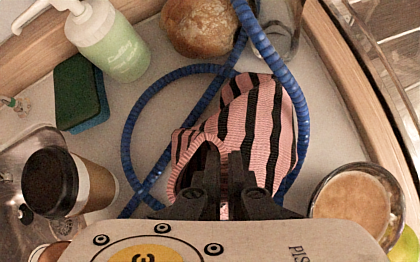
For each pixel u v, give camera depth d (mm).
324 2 348
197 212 104
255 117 222
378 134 246
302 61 298
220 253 68
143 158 304
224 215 199
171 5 284
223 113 228
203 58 311
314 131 279
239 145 211
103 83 332
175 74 306
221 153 153
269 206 106
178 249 71
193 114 294
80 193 212
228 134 216
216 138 154
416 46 324
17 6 320
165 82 310
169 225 83
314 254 66
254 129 217
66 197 197
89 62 312
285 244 72
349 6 296
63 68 318
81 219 481
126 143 295
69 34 230
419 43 324
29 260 463
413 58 321
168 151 289
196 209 106
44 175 203
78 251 68
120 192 299
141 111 317
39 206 196
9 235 470
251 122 220
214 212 120
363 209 191
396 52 328
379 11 346
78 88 306
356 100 258
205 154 196
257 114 224
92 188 230
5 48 359
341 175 201
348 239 72
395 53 328
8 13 321
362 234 74
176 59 325
